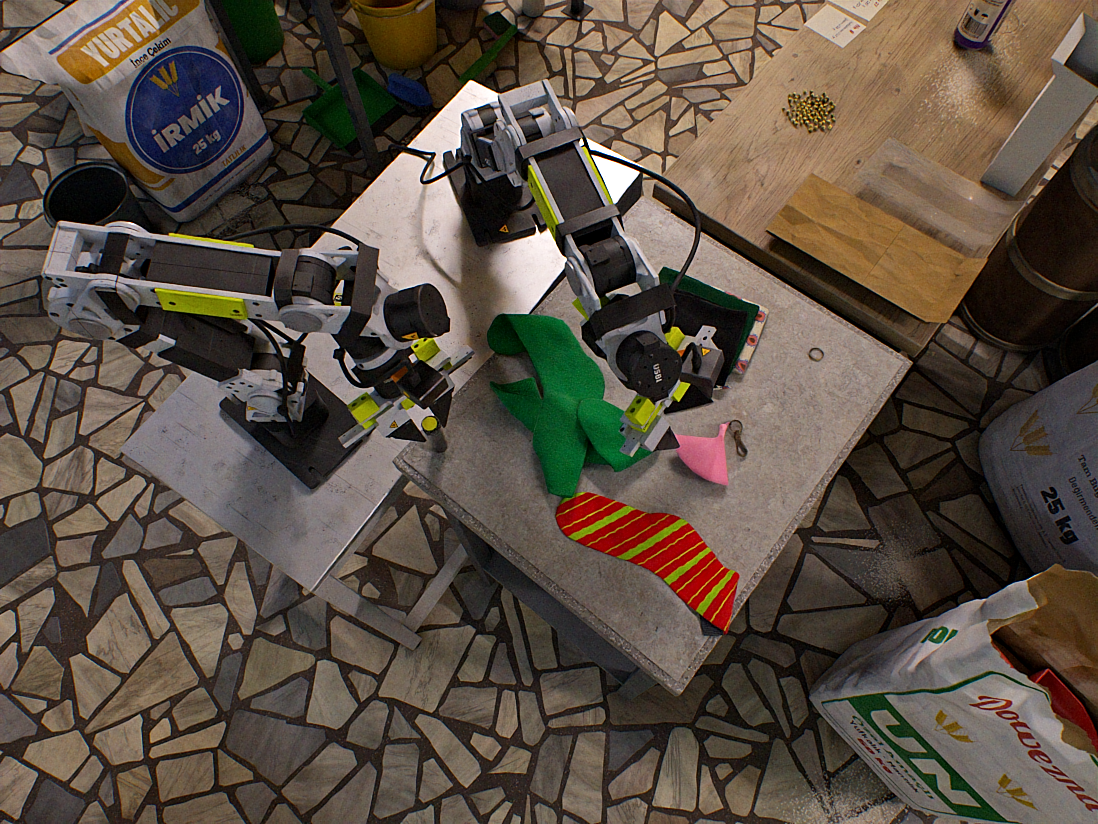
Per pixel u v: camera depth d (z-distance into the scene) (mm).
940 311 1108
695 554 1001
